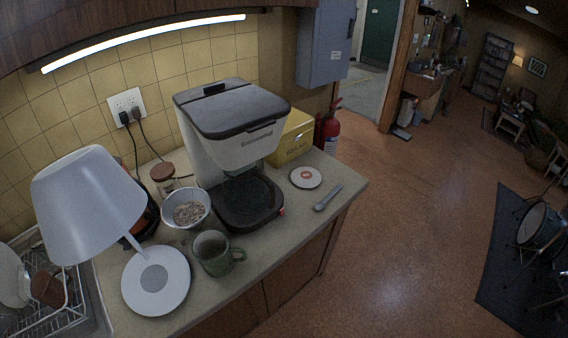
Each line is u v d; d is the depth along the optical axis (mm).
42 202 161
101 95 523
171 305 373
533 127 2704
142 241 500
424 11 1695
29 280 299
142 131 669
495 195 1817
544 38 2492
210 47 712
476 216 1620
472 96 4558
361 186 695
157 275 422
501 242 1354
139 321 343
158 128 729
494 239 1392
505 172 2132
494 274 1143
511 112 2793
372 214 1698
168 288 402
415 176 2060
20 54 159
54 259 170
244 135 379
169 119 745
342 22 964
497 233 1435
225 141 359
